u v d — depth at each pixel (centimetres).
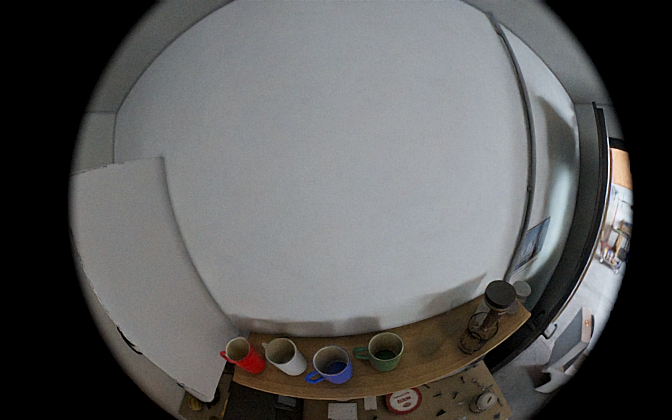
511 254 35.8
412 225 29.0
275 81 20.5
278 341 28.0
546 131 24.9
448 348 26.0
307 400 34.4
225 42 15.5
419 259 31.3
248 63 18.5
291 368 22.5
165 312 13.6
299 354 26.0
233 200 25.4
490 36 16.3
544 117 23.4
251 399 18.0
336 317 34.6
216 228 26.5
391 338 29.1
